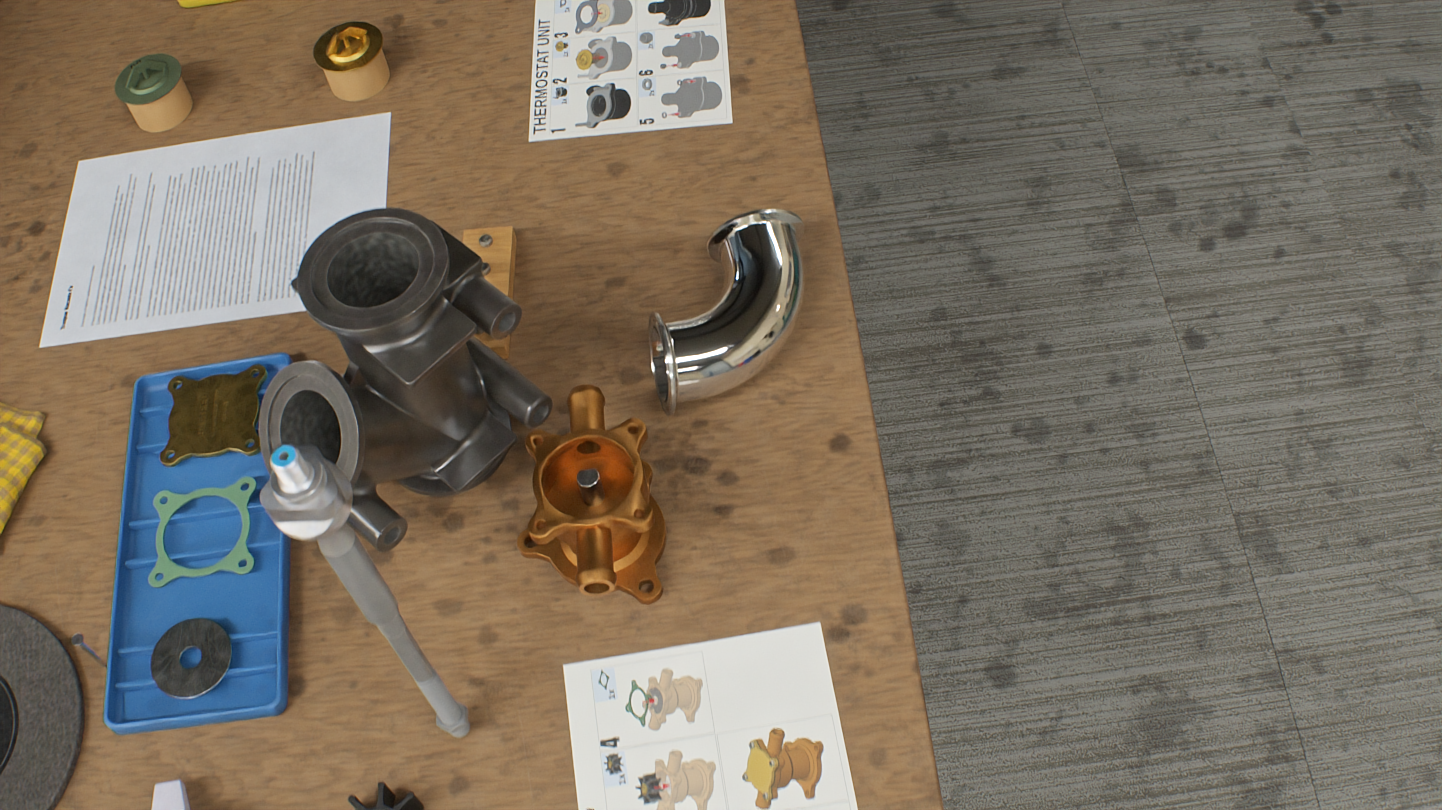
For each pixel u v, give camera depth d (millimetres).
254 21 1148
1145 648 1737
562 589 848
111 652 830
